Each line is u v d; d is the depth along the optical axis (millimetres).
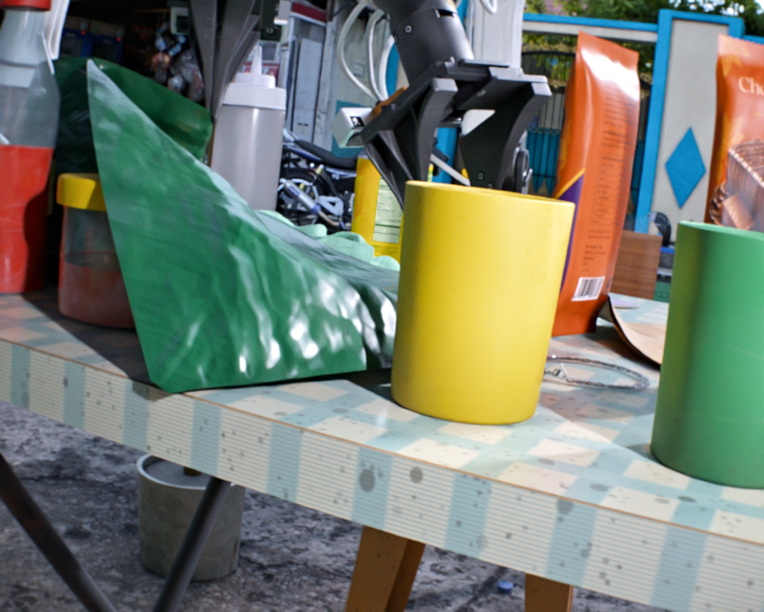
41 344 420
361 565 1203
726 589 279
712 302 322
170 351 379
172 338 383
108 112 496
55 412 407
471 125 1025
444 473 320
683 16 8047
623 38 8417
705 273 324
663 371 352
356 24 8781
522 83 689
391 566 1192
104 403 391
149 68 11822
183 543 854
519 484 310
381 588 1198
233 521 1701
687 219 8332
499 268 361
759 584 273
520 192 1057
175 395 372
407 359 385
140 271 403
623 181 584
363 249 705
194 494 1631
